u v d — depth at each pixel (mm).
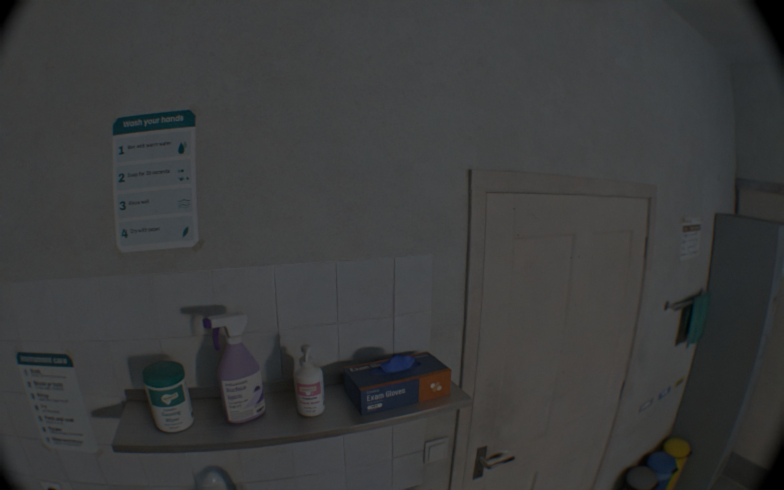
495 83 1041
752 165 1718
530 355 1258
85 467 760
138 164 750
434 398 923
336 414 853
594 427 1516
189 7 724
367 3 876
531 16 1054
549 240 1215
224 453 915
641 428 1742
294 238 913
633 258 1407
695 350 1861
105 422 779
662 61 1355
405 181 990
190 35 740
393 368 928
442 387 930
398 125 960
